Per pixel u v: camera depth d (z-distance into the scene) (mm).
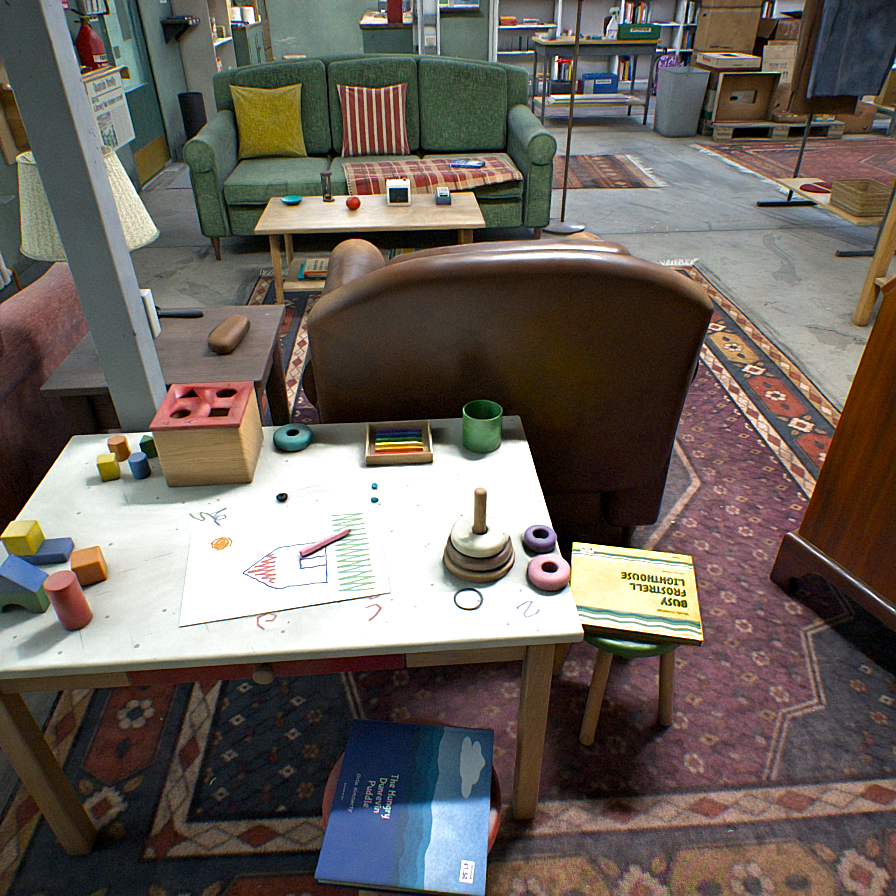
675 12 9090
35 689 1001
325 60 4028
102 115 3551
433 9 6041
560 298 1294
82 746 1411
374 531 1137
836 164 5642
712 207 4641
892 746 1400
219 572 1060
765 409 2483
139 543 1119
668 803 1307
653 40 6741
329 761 1380
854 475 1512
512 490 1228
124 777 1356
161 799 1319
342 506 1194
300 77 3975
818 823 1275
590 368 1414
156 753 1397
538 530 1113
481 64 4099
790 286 3465
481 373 1399
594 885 1190
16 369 1561
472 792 992
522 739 1145
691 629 1235
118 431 2109
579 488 1661
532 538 1091
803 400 2534
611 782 1342
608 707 1479
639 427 1539
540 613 991
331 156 4241
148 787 1339
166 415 1200
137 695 1510
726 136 6390
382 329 1315
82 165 1128
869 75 3970
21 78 1054
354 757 1038
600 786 1335
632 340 1375
